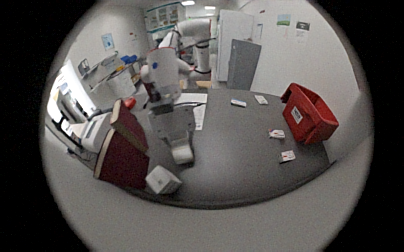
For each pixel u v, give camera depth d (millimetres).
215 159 369
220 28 1241
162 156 372
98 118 282
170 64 186
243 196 279
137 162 271
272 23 574
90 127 251
